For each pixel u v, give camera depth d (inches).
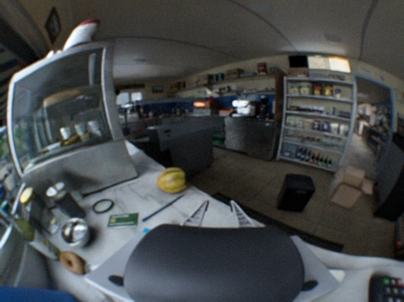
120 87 127.45
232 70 93.23
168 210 12.35
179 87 153.24
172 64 94.67
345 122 61.44
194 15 25.80
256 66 88.39
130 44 43.43
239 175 78.42
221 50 69.67
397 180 15.14
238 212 5.06
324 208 43.73
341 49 27.63
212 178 76.84
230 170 85.01
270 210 49.04
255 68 89.94
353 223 29.45
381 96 52.38
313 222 38.25
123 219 10.59
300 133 85.43
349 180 47.98
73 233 6.59
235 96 116.08
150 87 153.62
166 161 63.02
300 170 78.04
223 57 84.68
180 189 13.95
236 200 57.32
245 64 93.68
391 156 25.99
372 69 22.05
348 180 48.49
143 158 26.28
